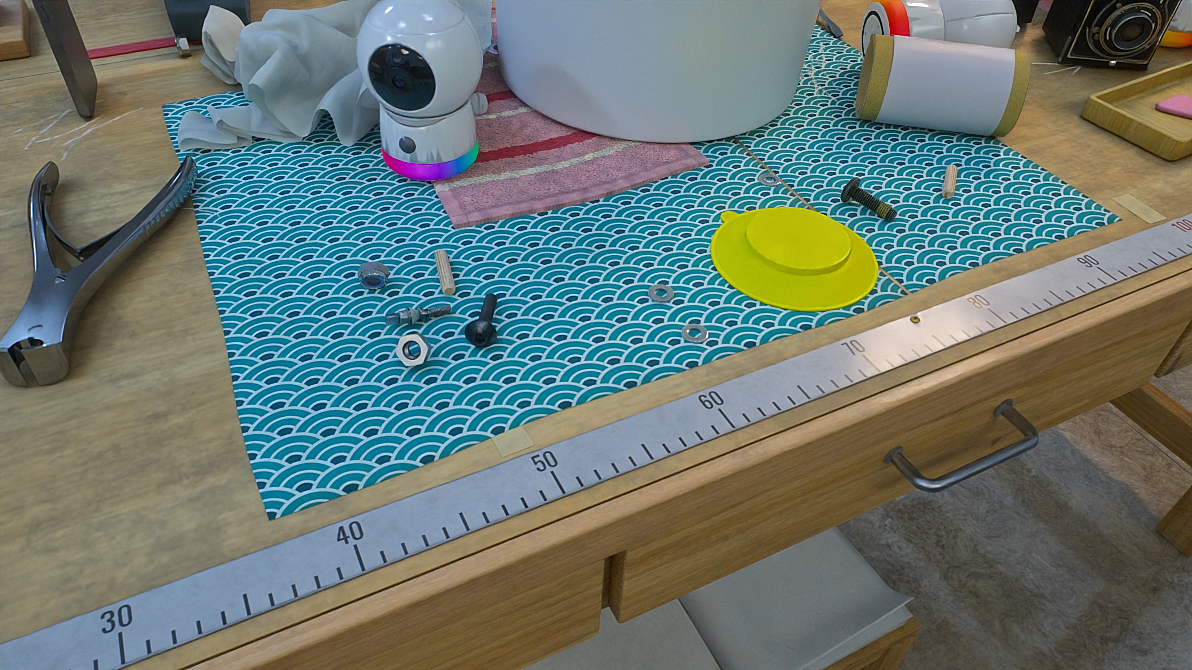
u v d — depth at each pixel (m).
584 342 0.497
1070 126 0.708
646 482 0.425
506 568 0.392
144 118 0.670
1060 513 1.397
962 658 1.207
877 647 1.013
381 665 0.435
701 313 0.520
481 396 0.464
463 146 0.598
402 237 0.566
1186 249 0.583
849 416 0.462
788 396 0.469
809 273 0.530
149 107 0.683
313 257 0.548
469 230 0.574
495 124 0.665
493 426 0.448
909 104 0.660
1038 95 0.748
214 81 0.718
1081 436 1.522
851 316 0.522
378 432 0.443
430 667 0.459
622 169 0.629
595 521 0.407
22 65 0.728
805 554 1.074
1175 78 0.763
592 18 0.595
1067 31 0.783
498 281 0.536
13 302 0.508
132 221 0.539
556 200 0.596
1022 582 1.300
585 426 0.451
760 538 0.550
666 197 0.611
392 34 0.533
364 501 0.411
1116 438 1.521
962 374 0.489
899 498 1.409
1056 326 0.522
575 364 0.484
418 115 0.569
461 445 0.438
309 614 0.368
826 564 1.065
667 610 0.964
